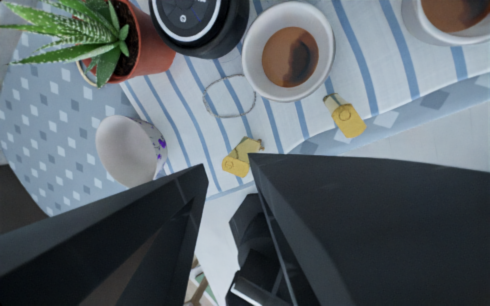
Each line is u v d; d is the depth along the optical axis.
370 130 0.210
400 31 0.178
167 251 0.058
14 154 0.426
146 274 0.054
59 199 0.426
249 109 0.239
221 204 0.447
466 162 0.290
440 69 0.177
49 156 0.390
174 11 0.168
